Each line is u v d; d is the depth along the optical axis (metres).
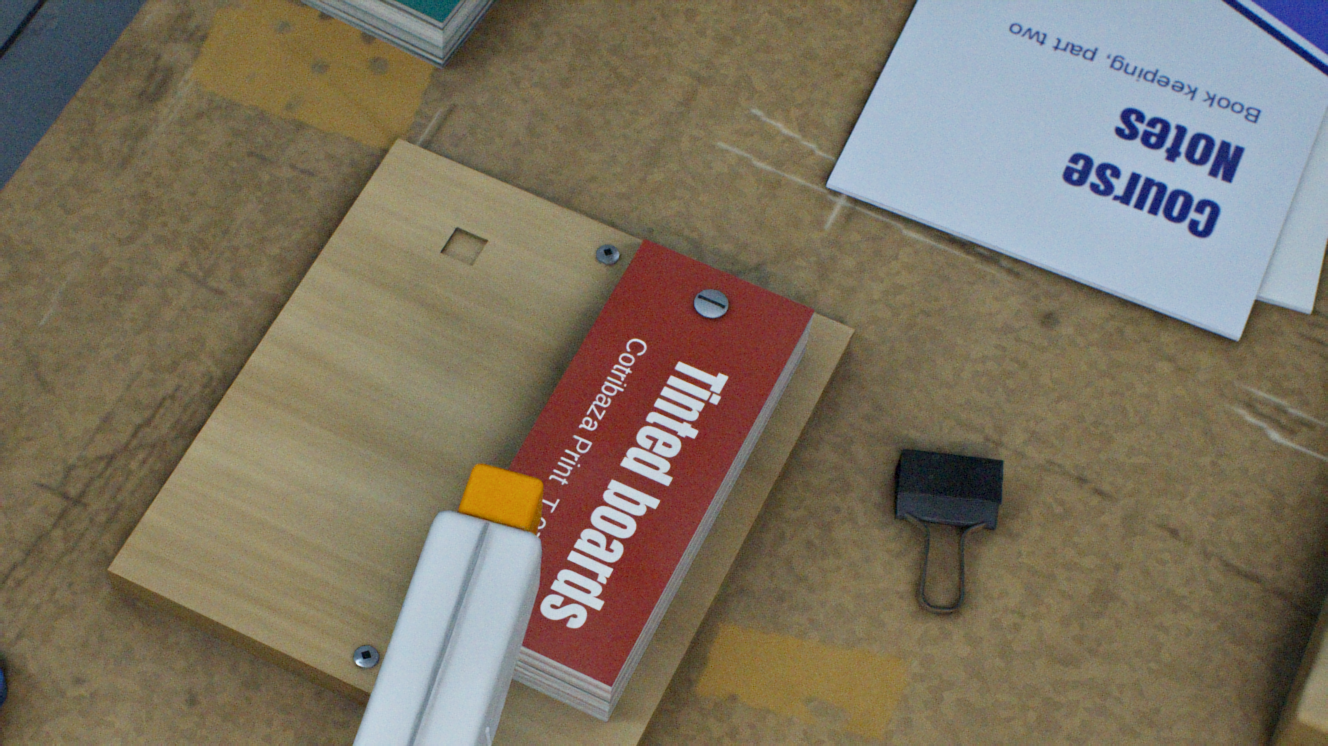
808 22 0.872
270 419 0.770
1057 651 0.750
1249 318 0.814
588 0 0.874
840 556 0.765
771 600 0.756
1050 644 0.752
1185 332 0.810
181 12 0.866
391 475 0.761
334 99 0.849
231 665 0.740
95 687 0.735
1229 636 0.755
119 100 0.846
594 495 0.731
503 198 0.815
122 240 0.817
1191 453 0.787
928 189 0.832
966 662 0.748
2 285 0.806
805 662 0.746
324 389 0.776
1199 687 0.746
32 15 1.968
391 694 0.490
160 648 0.742
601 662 0.704
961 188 0.832
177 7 0.867
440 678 0.492
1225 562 0.768
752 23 0.871
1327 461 0.787
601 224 0.811
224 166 0.833
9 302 0.803
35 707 0.731
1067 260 0.818
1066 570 0.765
